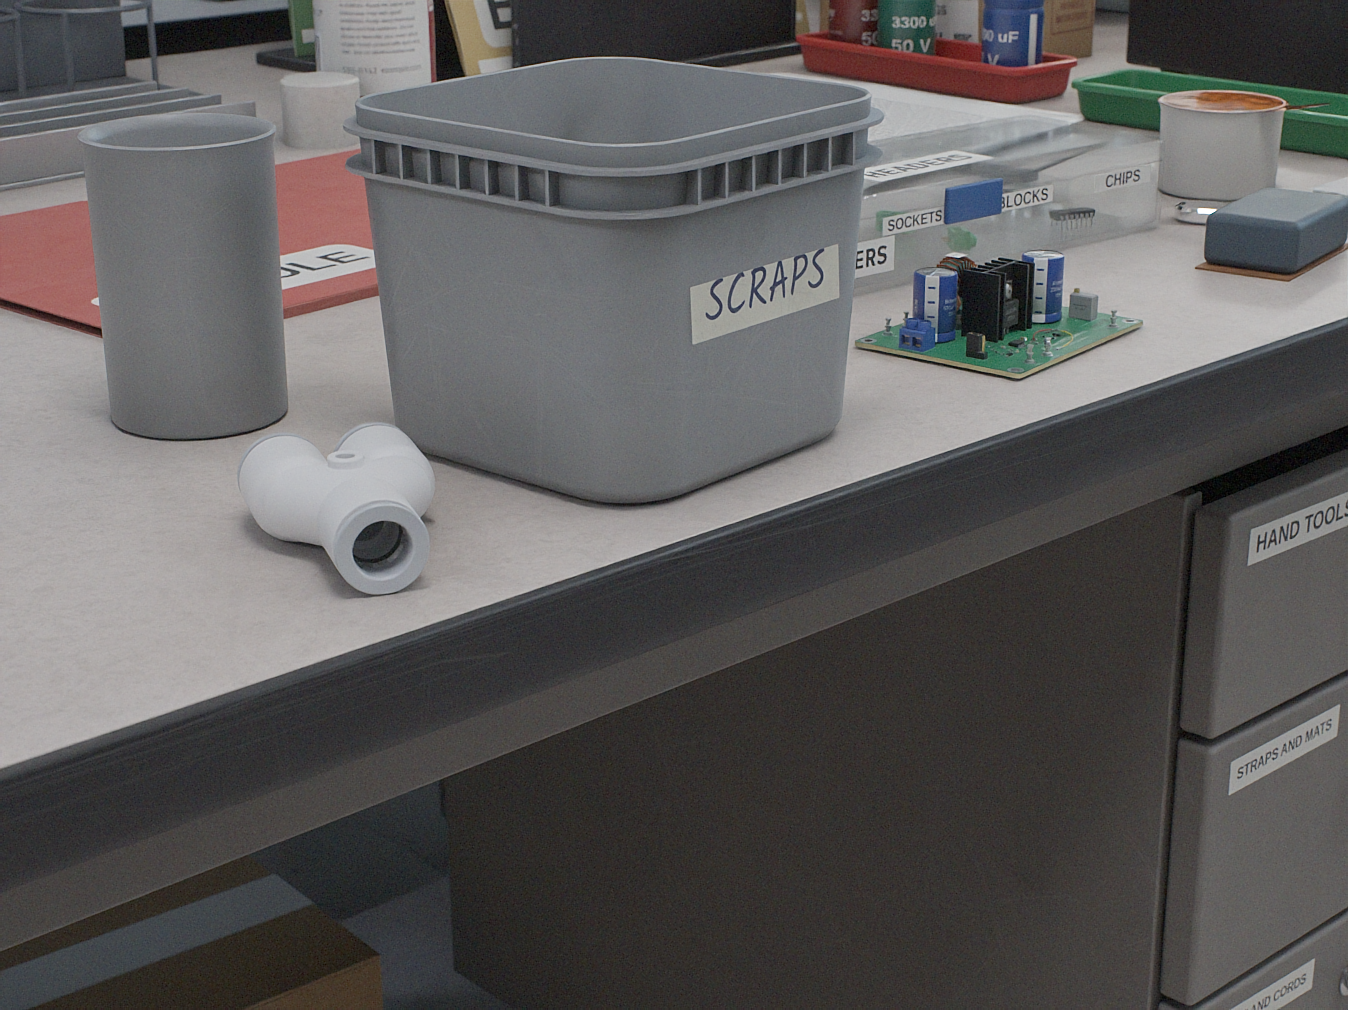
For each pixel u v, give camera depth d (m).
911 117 1.229
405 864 2.154
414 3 1.233
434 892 1.700
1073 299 0.862
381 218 0.698
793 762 1.166
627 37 1.396
